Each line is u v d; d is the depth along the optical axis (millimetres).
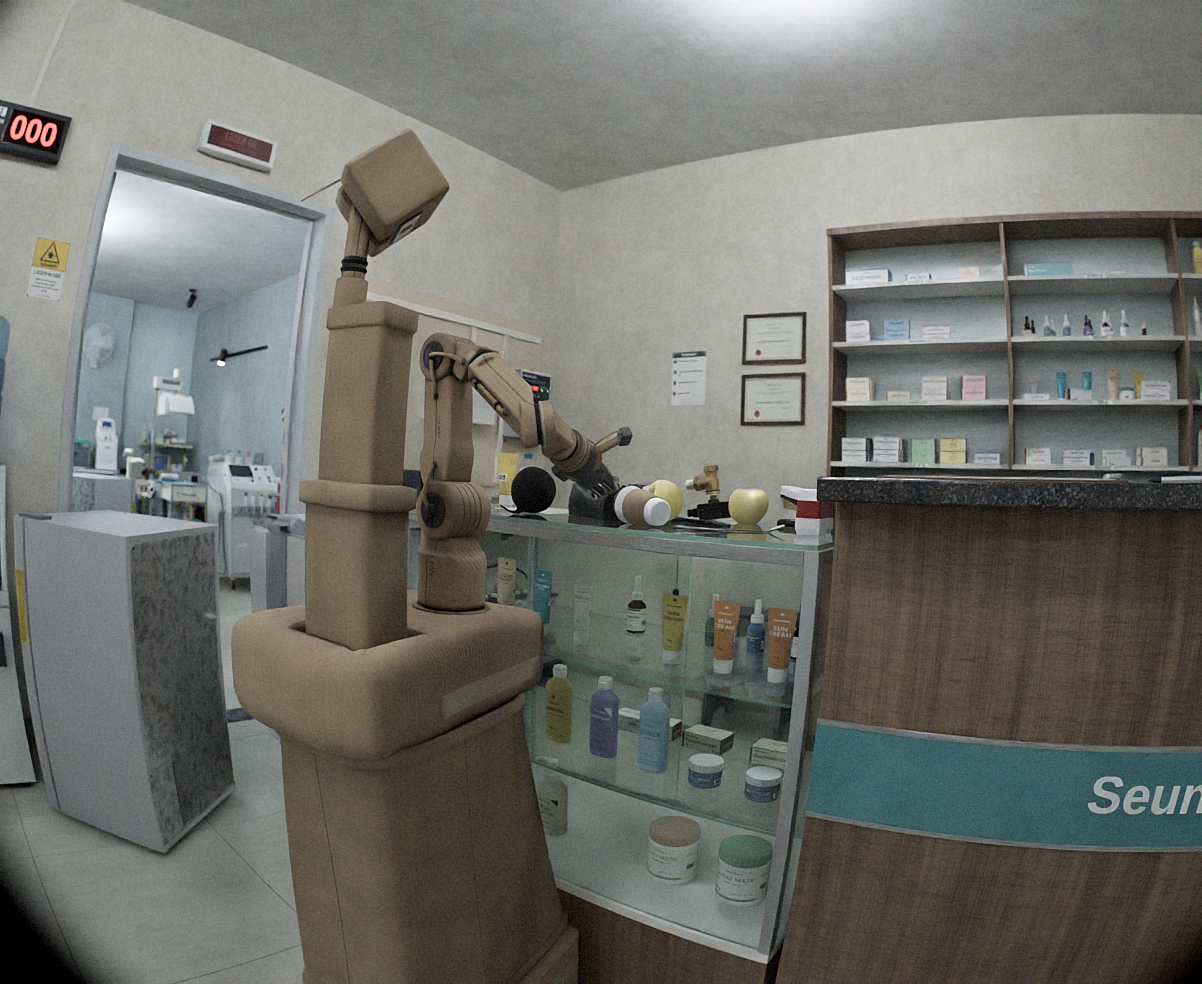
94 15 1588
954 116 2645
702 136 3173
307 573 801
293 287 5753
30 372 1609
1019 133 2529
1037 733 711
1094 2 1615
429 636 835
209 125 2077
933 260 2738
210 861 1277
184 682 1483
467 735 842
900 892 774
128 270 5221
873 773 824
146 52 1822
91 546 1253
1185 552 628
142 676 1282
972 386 2472
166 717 1365
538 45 2418
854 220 2970
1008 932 671
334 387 818
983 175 2629
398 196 937
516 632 1001
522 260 3702
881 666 843
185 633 1517
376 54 2410
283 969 959
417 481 2750
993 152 2601
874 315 2879
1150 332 2181
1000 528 774
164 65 1902
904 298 2794
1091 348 2289
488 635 934
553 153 3437
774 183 3207
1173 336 1963
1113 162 2278
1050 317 2437
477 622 944
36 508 1627
